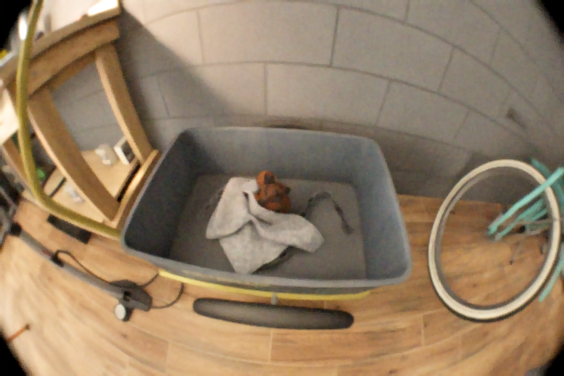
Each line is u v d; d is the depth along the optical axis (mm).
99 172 714
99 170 722
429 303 609
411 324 565
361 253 549
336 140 587
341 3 366
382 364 477
